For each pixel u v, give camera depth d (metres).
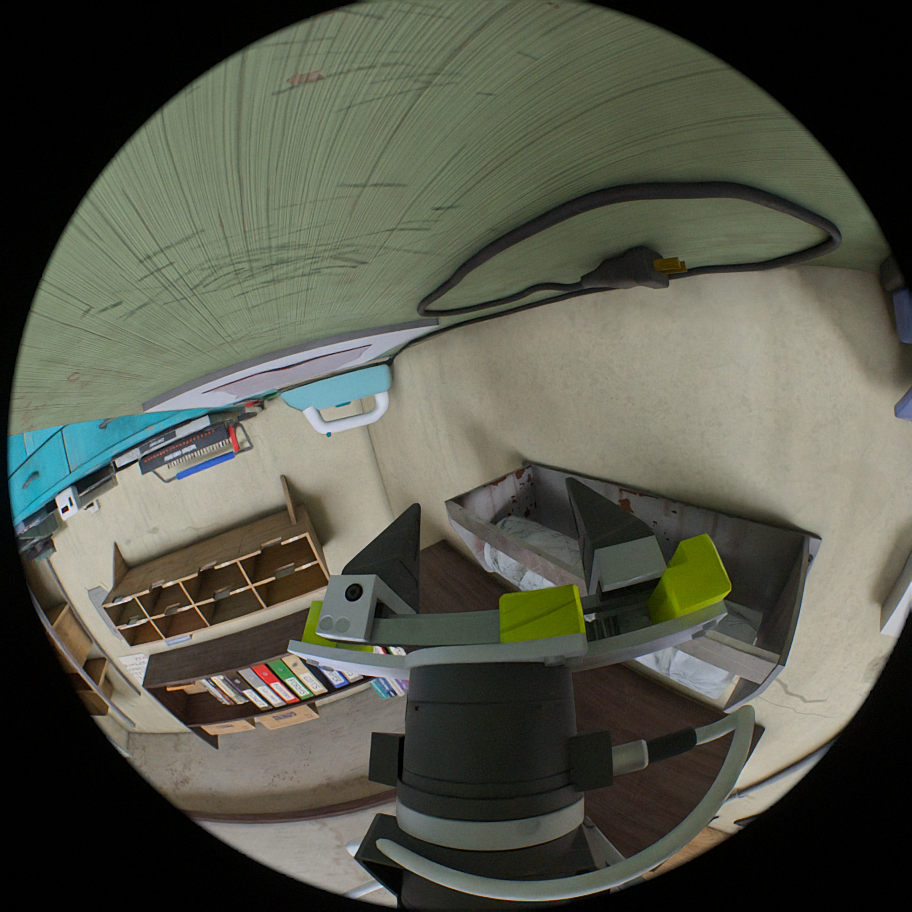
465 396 0.507
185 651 0.739
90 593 0.408
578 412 0.321
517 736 0.051
